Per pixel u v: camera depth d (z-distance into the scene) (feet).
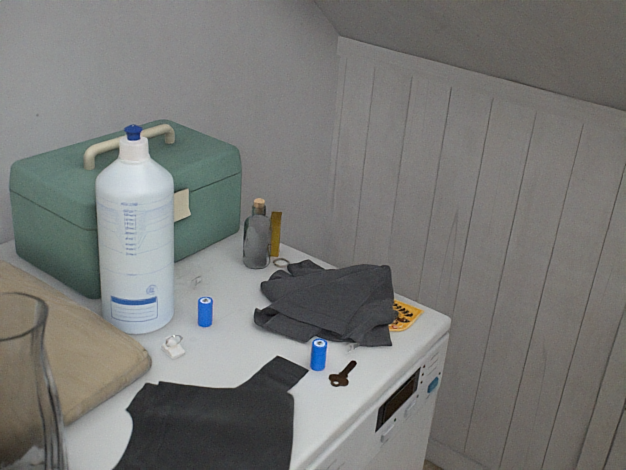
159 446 2.458
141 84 4.077
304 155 5.649
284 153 5.421
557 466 5.678
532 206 5.122
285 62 5.087
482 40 4.524
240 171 3.695
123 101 4.010
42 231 3.228
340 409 2.737
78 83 3.731
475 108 5.134
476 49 4.683
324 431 2.629
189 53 4.306
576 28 3.884
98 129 3.929
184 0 4.144
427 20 4.607
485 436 5.977
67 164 3.293
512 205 5.206
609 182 4.771
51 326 2.850
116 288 2.907
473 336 5.739
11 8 3.308
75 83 3.716
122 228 2.786
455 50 4.842
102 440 2.490
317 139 5.729
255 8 4.657
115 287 2.907
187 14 4.196
